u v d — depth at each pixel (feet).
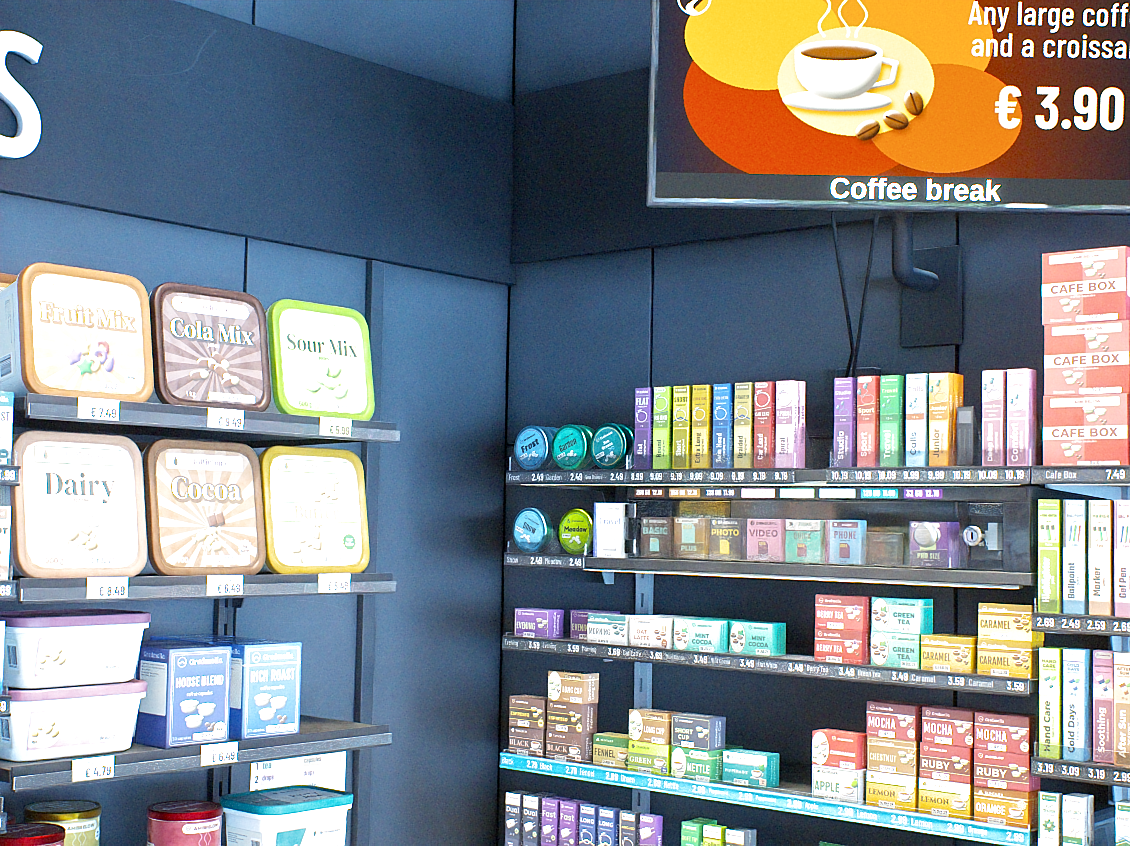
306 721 7.869
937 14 7.070
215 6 8.599
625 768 8.343
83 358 6.620
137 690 6.729
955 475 7.120
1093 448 6.765
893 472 7.320
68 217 7.891
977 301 8.183
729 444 7.956
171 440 7.001
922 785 7.197
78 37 7.884
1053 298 6.919
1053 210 7.120
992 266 8.141
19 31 7.642
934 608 8.237
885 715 7.350
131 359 6.797
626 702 9.491
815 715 8.654
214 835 7.080
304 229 8.943
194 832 7.005
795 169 7.118
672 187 7.129
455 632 9.856
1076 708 6.726
